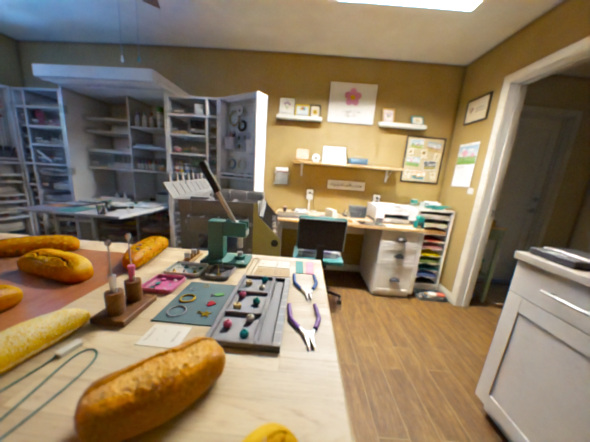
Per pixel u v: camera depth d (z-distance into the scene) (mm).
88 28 2170
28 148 2189
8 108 2070
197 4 1765
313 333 389
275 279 566
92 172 2425
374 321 1924
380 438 1040
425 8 1628
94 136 2410
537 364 904
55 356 299
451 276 2359
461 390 1318
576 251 923
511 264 2949
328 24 1898
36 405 241
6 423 221
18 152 2153
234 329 384
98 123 2443
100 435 197
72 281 480
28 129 2121
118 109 2562
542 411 867
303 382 299
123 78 1817
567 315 810
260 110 1835
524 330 971
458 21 1726
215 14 1871
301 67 2425
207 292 496
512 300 1032
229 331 378
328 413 261
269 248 1077
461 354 1608
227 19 1926
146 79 1814
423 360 1530
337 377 310
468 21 1715
